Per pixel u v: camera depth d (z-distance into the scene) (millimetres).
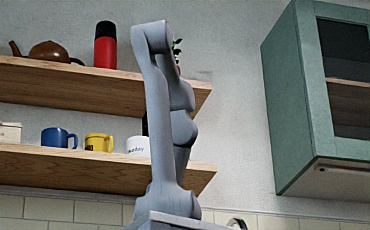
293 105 2432
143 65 1444
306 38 2455
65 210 2232
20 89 2292
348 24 2662
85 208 2255
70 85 2283
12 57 2179
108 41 2427
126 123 2455
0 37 2475
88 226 2229
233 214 2396
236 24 2813
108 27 2458
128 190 2289
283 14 2603
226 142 2536
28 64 2184
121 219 2272
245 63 2732
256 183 2490
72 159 2087
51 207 2224
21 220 2177
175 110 1639
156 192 1372
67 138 2189
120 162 2116
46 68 2196
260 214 2425
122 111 2434
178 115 1624
